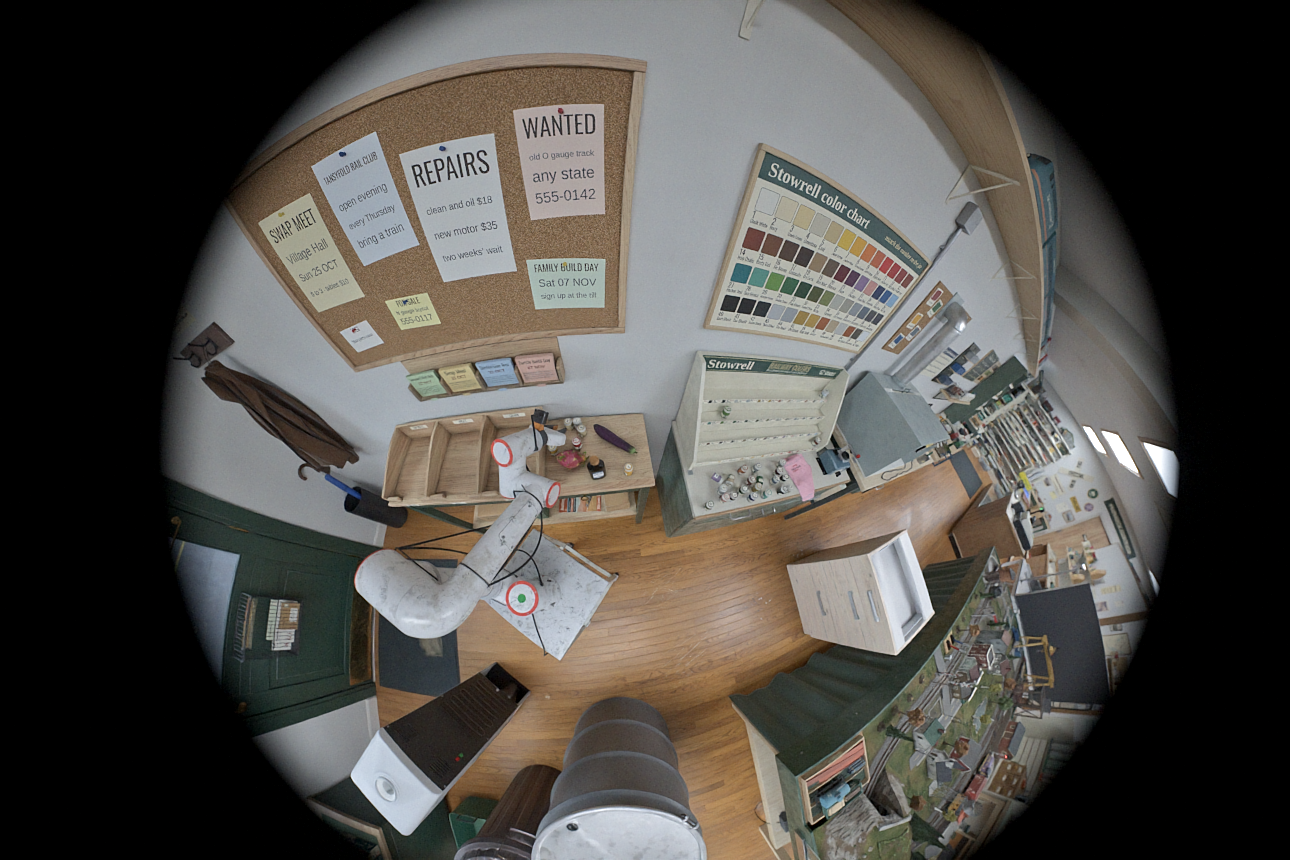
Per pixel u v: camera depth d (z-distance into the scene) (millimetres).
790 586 1555
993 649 503
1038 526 2003
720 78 154
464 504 787
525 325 560
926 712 449
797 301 649
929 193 276
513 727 762
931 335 842
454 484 723
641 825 256
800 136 241
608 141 242
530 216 330
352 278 237
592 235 406
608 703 950
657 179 329
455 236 300
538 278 458
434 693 714
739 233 449
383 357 443
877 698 568
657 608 1366
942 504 2343
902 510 2135
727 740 910
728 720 993
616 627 1259
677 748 862
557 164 257
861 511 2027
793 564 1553
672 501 1326
